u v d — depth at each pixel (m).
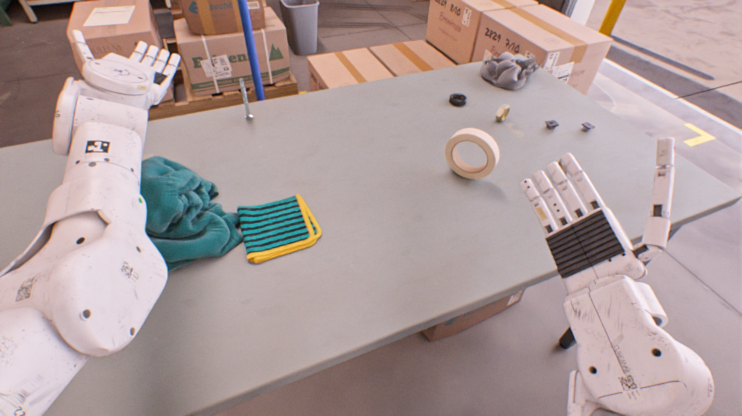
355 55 2.143
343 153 0.912
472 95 1.119
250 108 1.041
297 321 0.607
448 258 0.701
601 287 0.373
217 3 2.109
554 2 3.216
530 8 1.869
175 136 0.944
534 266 0.693
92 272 0.311
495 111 1.060
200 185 0.757
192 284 0.649
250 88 2.453
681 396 0.304
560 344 1.427
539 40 1.597
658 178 0.410
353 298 0.638
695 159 2.250
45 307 0.285
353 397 1.283
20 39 3.185
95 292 0.306
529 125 1.015
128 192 0.434
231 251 0.700
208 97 2.364
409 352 1.395
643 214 0.792
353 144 0.938
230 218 0.726
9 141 2.215
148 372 0.546
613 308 0.356
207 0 2.081
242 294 0.638
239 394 0.529
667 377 0.307
